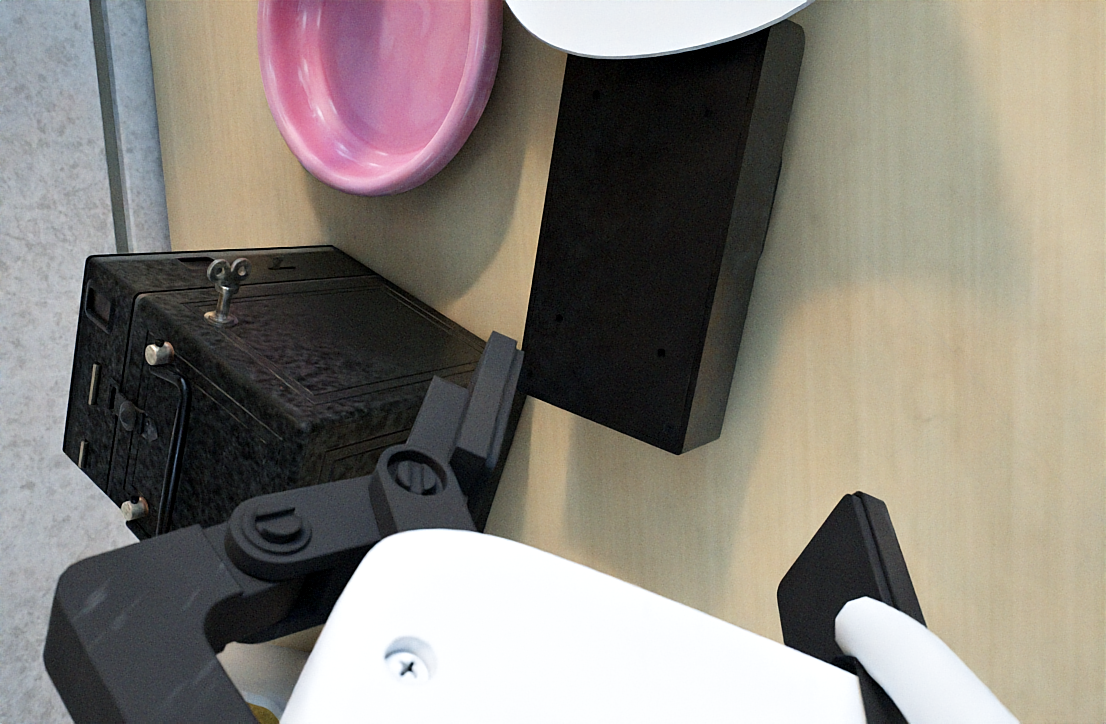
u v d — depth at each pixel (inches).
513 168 13.95
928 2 10.36
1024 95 9.94
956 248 10.53
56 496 17.77
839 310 11.39
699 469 12.79
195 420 11.77
